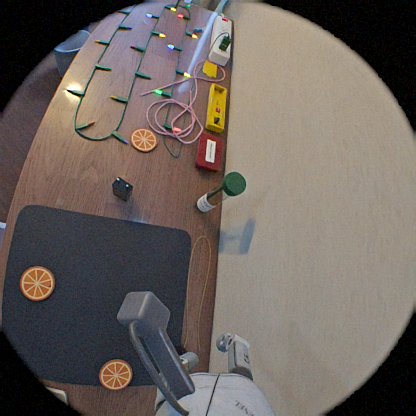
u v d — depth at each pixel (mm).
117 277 379
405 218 147
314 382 192
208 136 496
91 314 349
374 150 181
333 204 221
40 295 319
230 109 568
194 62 560
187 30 581
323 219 231
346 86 217
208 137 495
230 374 113
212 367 403
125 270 387
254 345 299
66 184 376
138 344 84
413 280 132
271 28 408
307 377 202
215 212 490
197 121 521
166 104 495
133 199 421
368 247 176
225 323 391
